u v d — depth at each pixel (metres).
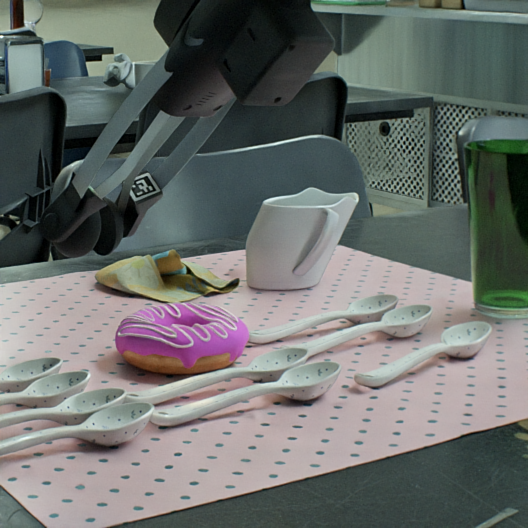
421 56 4.756
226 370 0.993
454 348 1.047
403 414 0.930
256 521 0.764
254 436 0.899
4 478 0.832
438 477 0.821
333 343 1.077
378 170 5.052
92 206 0.821
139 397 0.951
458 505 0.777
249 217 1.671
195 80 0.754
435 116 4.804
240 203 1.667
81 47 4.687
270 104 0.748
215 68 0.747
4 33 4.313
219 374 0.983
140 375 1.034
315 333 1.140
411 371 1.030
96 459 0.862
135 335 1.034
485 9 4.089
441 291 1.271
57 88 3.264
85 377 0.967
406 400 0.960
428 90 4.744
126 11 7.193
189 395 0.986
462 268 1.365
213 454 0.868
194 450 0.875
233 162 1.668
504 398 0.960
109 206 0.853
